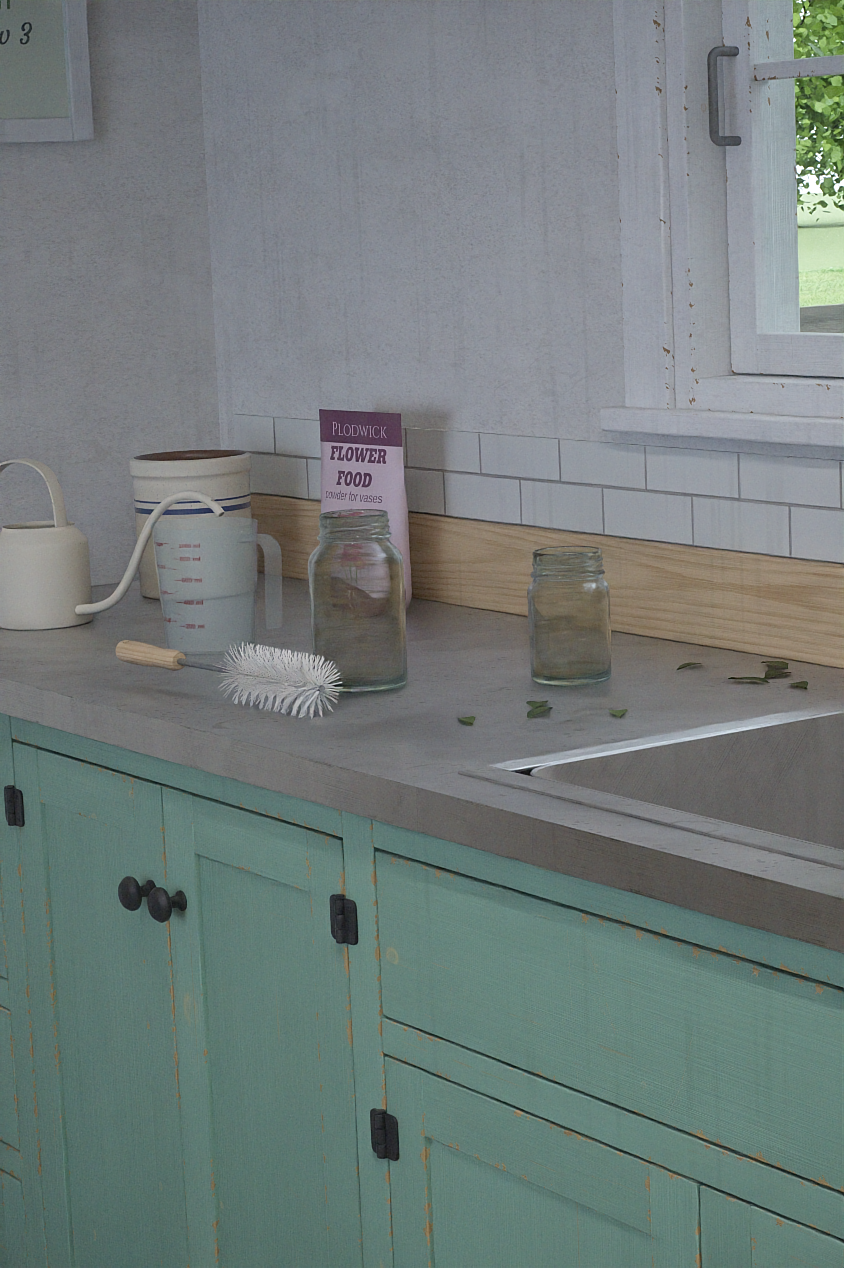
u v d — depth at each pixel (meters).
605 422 3.013
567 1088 2.232
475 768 2.352
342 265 3.466
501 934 2.278
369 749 2.468
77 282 3.623
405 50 3.298
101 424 3.664
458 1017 2.346
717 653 2.895
